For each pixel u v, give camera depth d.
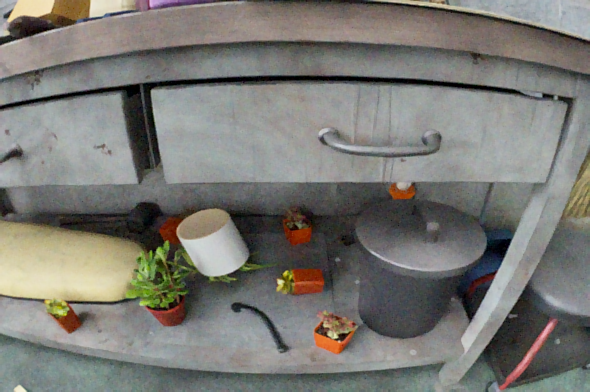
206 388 0.697
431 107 0.339
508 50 0.268
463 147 0.365
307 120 0.343
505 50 0.269
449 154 0.369
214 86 0.320
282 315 0.713
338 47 0.309
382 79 0.758
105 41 0.250
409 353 0.618
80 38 0.245
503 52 0.270
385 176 0.381
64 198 1.021
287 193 1.046
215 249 0.737
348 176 0.379
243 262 0.792
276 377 0.741
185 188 1.025
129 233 0.950
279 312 0.720
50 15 0.394
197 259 0.752
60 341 0.578
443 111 0.342
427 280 0.540
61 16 0.411
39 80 0.300
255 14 0.250
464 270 0.523
